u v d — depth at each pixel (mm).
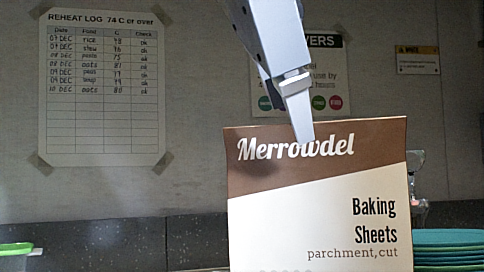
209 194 1064
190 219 1026
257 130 543
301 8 440
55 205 992
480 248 636
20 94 993
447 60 1223
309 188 529
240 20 460
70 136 1006
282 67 427
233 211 543
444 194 1194
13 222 972
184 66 1073
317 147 531
